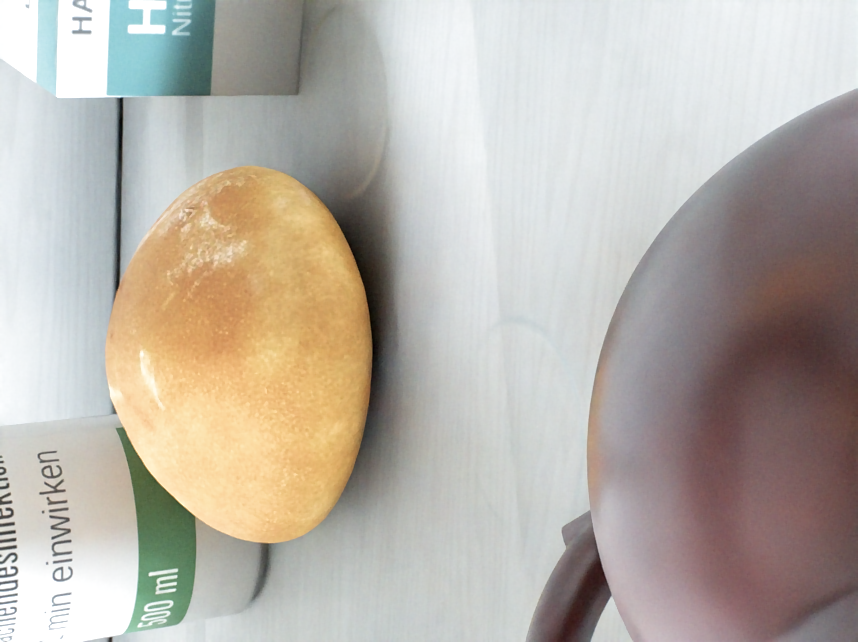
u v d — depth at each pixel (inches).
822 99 11.75
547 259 14.91
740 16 12.44
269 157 19.95
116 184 24.60
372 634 18.46
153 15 18.02
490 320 15.83
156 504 19.92
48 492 19.38
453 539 16.74
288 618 20.41
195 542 20.15
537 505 15.34
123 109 24.28
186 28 18.24
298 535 18.14
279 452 17.05
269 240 17.05
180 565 20.13
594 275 14.30
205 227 17.38
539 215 14.97
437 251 16.61
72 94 17.87
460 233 16.20
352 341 16.96
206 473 17.40
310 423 16.95
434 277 16.70
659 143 13.39
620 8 13.72
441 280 16.58
